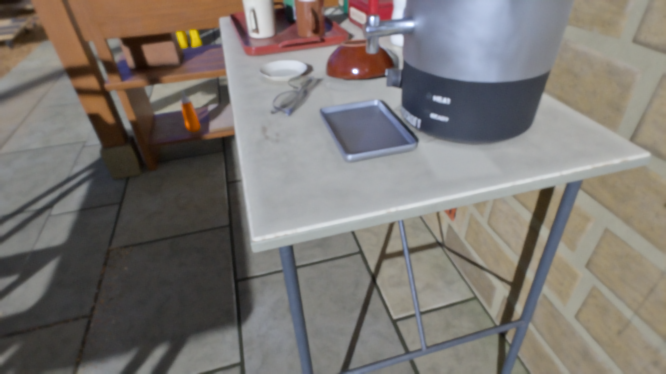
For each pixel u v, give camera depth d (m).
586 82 0.690
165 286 1.309
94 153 2.033
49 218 1.615
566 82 0.732
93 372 1.075
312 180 0.526
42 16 1.396
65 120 2.361
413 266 1.343
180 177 1.827
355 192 0.502
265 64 0.905
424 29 0.521
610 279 0.724
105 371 1.076
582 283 0.794
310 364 0.713
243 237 1.488
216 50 1.892
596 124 0.624
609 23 0.625
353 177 0.529
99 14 1.432
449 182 0.512
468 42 0.490
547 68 0.530
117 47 3.548
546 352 0.949
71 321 1.210
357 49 0.760
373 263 1.360
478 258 1.180
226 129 1.889
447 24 0.492
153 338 1.153
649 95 0.589
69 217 1.616
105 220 1.594
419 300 1.229
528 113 0.568
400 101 0.718
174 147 2.055
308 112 0.694
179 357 1.102
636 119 0.616
